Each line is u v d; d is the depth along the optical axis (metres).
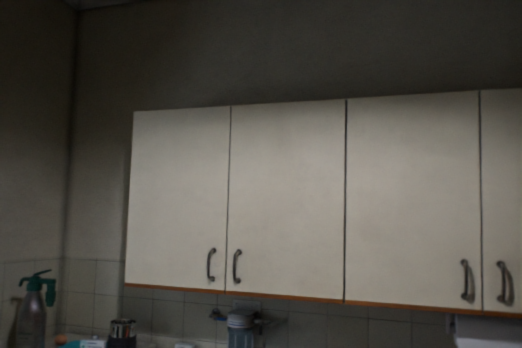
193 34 1.967
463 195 1.291
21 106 1.858
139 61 2.044
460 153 1.304
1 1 1.766
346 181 1.401
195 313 1.845
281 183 1.467
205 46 1.943
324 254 1.402
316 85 1.770
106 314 1.978
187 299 1.862
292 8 1.831
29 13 1.898
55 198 2.039
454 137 1.313
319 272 1.402
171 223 1.581
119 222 2.000
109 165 2.044
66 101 2.106
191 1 1.985
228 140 1.541
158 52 2.016
